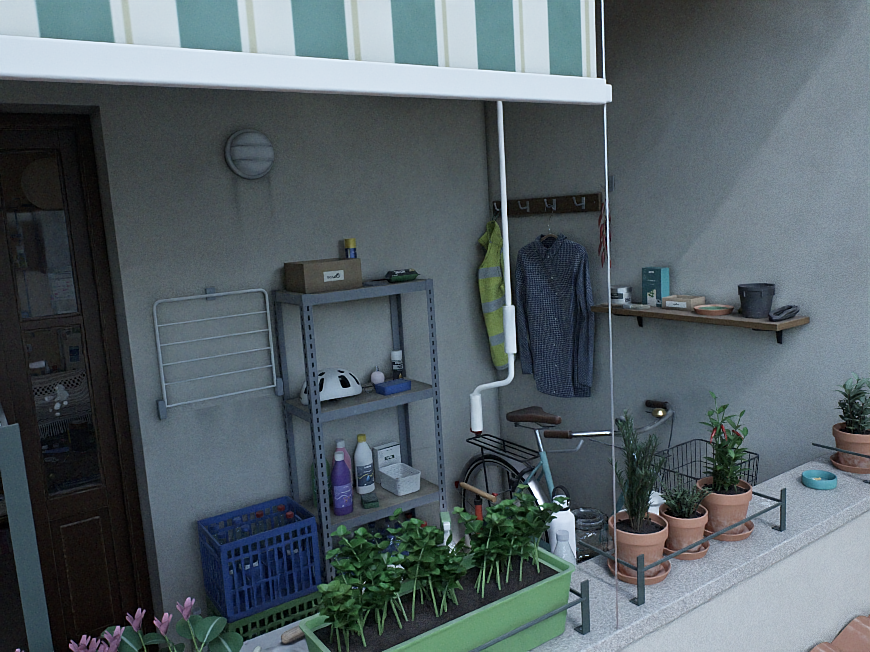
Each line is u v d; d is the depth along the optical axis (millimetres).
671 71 2687
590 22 1228
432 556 1282
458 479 3742
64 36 792
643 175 2858
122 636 1078
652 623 1469
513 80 1127
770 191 2431
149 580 3112
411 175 3413
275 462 3160
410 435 3547
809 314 2377
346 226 3247
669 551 1684
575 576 1631
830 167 2258
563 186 3231
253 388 3072
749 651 1742
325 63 950
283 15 928
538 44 1169
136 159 2728
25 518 1017
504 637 1286
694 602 1545
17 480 1007
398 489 3305
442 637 1227
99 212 2867
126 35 827
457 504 3753
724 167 2560
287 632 1673
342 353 3295
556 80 1177
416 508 3609
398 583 1255
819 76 2248
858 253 2223
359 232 3286
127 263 2744
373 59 1005
